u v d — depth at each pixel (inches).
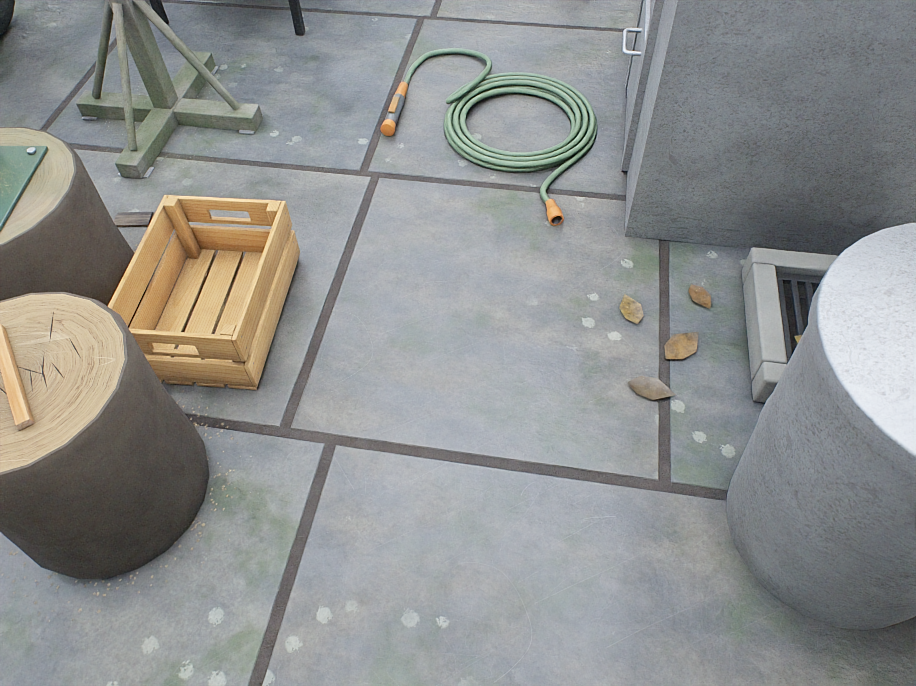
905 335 30.36
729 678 41.62
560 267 61.34
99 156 72.17
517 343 56.60
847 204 56.63
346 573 45.96
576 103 73.78
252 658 43.03
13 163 50.75
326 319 58.72
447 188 67.81
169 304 59.44
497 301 59.25
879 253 33.93
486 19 85.77
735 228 60.52
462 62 80.38
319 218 65.83
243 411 53.53
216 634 43.93
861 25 45.54
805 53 47.59
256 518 48.40
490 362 55.57
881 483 30.88
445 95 76.72
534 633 43.42
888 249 34.03
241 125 73.41
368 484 49.66
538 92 75.62
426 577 45.66
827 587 39.36
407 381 54.73
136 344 40.76
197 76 77.49
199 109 73.48
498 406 53.15
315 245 63.76
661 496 48.51
